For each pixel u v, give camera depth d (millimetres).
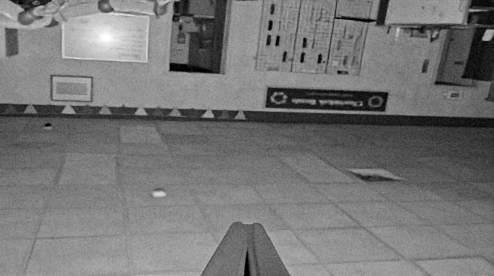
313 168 5876
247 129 8011
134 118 8232
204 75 8255
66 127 7212
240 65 8354
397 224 4208
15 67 7542
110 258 3232
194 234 3708
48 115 7892
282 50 8439
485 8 4966
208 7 9292
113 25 7659
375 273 3276
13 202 4098
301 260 3396
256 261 85
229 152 6362
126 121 7977
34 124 7266
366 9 8547
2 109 7700
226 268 82
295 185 5127
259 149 6647
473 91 9612
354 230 4013
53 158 5515
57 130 6970
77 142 6330
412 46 8986
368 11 8567
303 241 3711
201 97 8381
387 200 4843
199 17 9426
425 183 5544
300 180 5324
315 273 3220
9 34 6706
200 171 5401
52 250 3293
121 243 3469
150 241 3532
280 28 8304
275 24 8261
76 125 7402
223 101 8495
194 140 6934
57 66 7679
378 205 4671
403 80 9174
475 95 9653
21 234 3502
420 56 9091
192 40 12177
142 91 8114
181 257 3314
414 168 6193
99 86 7927
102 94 7980
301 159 6277
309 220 4159
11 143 6046
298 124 8813
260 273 81
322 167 5951
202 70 10840
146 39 7844
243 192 4774
